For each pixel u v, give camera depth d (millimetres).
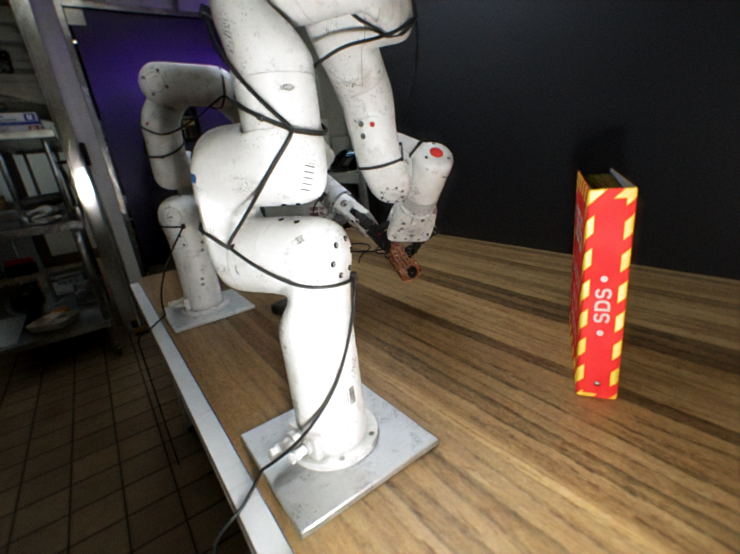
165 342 951
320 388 476
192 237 1013
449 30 1384
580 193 637
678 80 924
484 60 1307
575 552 384
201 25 2759
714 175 918
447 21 1381
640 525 403
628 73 997
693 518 405
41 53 2301
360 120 610
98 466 1576
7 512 1410
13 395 2179
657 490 438
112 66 2519
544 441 521
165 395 2010
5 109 2363
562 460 489
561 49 1108
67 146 2446
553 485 457
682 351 684
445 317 910
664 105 957
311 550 414
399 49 1598
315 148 413
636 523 405
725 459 468
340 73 551
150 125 925
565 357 703
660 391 592
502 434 541
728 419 526
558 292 977
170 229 995
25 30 2246
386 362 750
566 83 1121
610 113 1053
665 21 915
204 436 608
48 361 2538
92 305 2744
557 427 543
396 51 1614
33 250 5141
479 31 1293
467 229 1566
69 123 2431
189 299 1063
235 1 364
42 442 1761
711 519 402
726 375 612
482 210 1480
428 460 511
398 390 661
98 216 2605
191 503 1354
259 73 373
